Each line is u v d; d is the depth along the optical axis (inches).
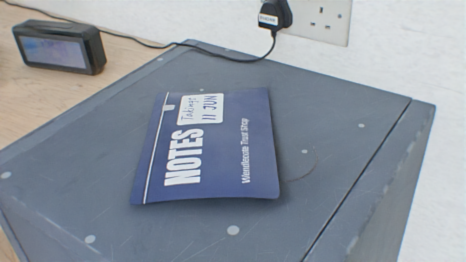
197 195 17.48
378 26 22.65
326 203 17.49
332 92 23.92
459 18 20.23
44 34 28.03
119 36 33.84
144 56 31.15
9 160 20.74
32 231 19.91
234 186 17.62
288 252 15.71
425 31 21.42
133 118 22.95
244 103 22.14
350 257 15.94
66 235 17.21
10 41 34.42
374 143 20.29
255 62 27.09
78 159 20.51
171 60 27.97
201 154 18.97
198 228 16.81
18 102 27.10
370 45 23.46
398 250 28.45
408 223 28.40
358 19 23.08
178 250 16.04
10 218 20.95
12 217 20.64
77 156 20.69
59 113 25.88
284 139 20.88
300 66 26.81
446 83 22.17
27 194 18.81
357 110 22.45
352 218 16.80
